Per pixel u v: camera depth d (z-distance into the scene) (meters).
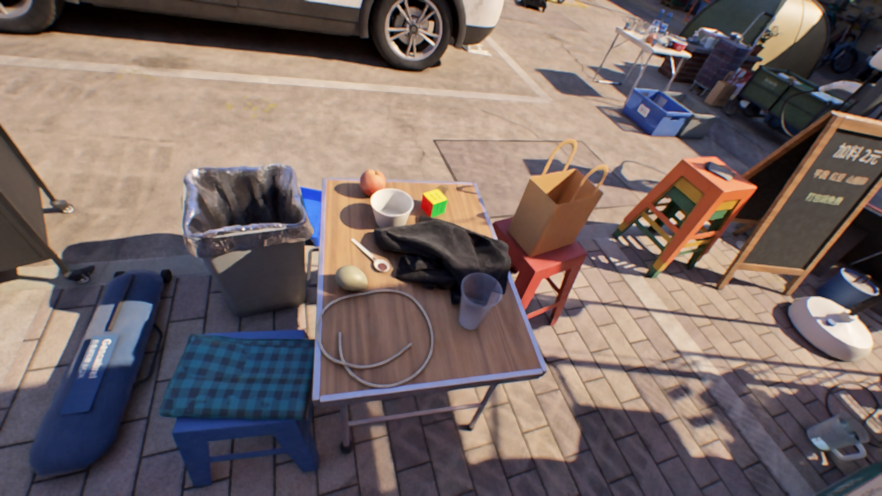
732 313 1.955
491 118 2.953
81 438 0.955
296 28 2.901
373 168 2.161
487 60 3.890
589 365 1.539
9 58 2.143
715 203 1.696
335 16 2.766
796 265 2.042
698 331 1.810
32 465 0.913
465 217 1.154
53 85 2.059
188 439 0.827
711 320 1.883
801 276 2.085
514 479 1.181
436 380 0.779
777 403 1.611
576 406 1.400
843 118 1.582
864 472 1.346
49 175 1.622
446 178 2.249
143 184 1.701
